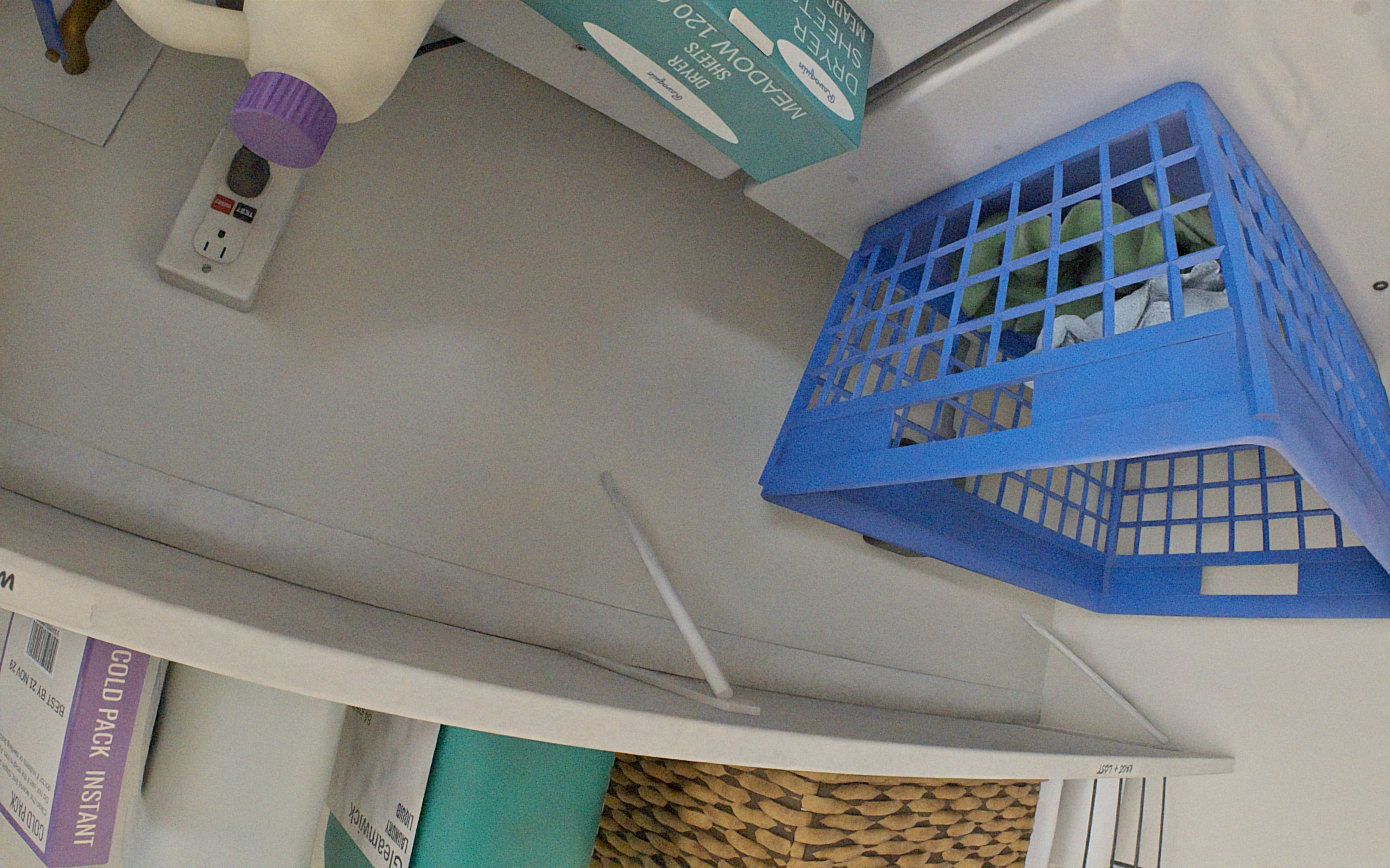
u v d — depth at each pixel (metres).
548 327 0.618
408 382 0.548
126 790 0.398
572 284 0.635
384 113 0.556
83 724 0.212
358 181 0.540
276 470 0.487
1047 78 0.405
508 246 0.606
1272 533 0.759
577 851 0.366
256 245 0.459
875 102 0.488
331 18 0.247
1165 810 0.750
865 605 0.781
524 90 0.629
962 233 0.580
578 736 0.277
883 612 0.795
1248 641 0.743
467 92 0.598
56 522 0.306
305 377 0.506
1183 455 0.744
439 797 0.334
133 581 0.220
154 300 0.450
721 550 0.687
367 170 0.545
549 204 0.631
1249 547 0.780
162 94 0.458
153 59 0.451
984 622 0.896
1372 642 0.616
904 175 0.538
